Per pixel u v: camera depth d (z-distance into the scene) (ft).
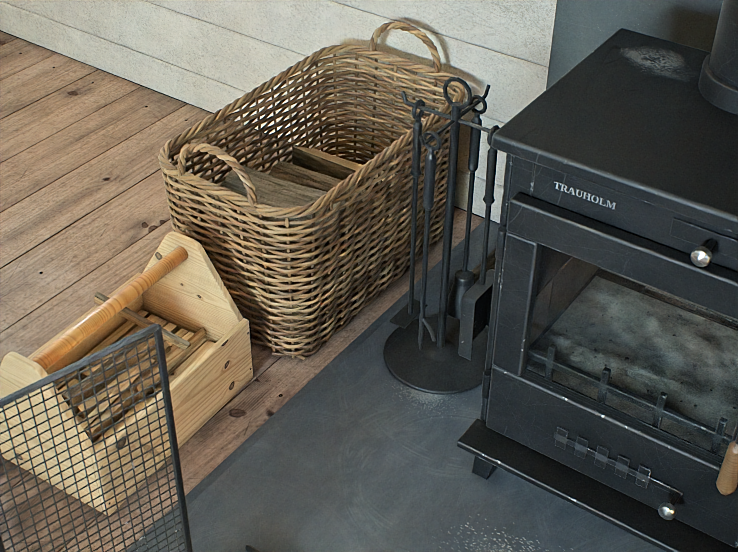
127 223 7.392
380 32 6.944
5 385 5.271
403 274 6.972
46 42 9.383
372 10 7.136
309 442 5.790
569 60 6.349
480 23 6.695
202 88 8.503
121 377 5.811
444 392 6.064
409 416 5.946
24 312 6.649
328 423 5.900
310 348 6.336
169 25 8.361
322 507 5.445
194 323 6.173
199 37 8.232
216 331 6.099
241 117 6.610
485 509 5.443
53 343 5.242
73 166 7.949
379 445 5.776
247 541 5.277
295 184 6.489
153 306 6.305
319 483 5.567
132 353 5.910
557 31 6.299
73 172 7.885
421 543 5.275
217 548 5.244
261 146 6.846
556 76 6.455
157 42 8.540
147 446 5.497
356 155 7.549
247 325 5.949
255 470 5.633
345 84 7.273
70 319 6.598
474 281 6.636
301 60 6.970
